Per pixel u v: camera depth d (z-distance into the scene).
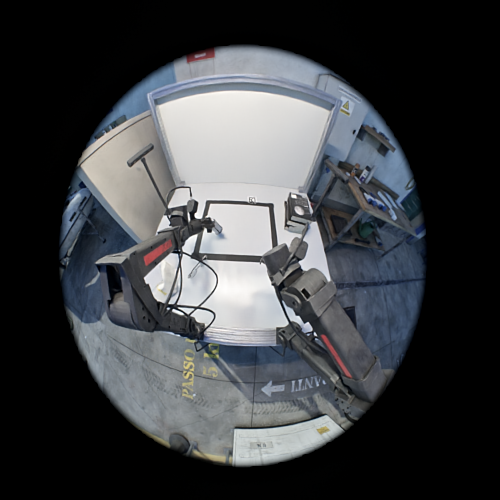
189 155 0.697
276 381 0.926
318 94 0.318
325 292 0.170
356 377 0.100
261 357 1.038
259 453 0.393
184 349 1.033
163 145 0.574
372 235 1.463
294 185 0.877
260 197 0.835
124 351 0.903
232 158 0.735
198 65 0.430
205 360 1.005
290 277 0.235
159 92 0.309
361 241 1.353
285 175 0.815
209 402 0.812
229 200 0.812
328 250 1.459
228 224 0.725
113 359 0.820
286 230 0.721
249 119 0.515
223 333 0.471
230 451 0.543
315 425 0.568
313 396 0.815
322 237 1.654
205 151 0.684
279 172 0.801
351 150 0.866
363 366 0.103
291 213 0.646
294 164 0.729
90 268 1.292
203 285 0.573
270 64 0.433
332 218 1.453
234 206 0.789
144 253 0.183
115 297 0.136
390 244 1.724
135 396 0.693
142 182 0.757
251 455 0.377
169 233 0.290
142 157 0.415
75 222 0.845
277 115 0.479
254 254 0.648
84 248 1.460
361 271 1.433
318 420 0.620
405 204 1.738
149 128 0.635
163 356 0.970
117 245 1.510
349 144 0.707
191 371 0.942
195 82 0.313
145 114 0.525
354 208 1.527
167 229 0.312
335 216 1.495
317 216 1.831
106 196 0.454
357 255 1.551
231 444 0.592
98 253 1.429
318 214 1.813
